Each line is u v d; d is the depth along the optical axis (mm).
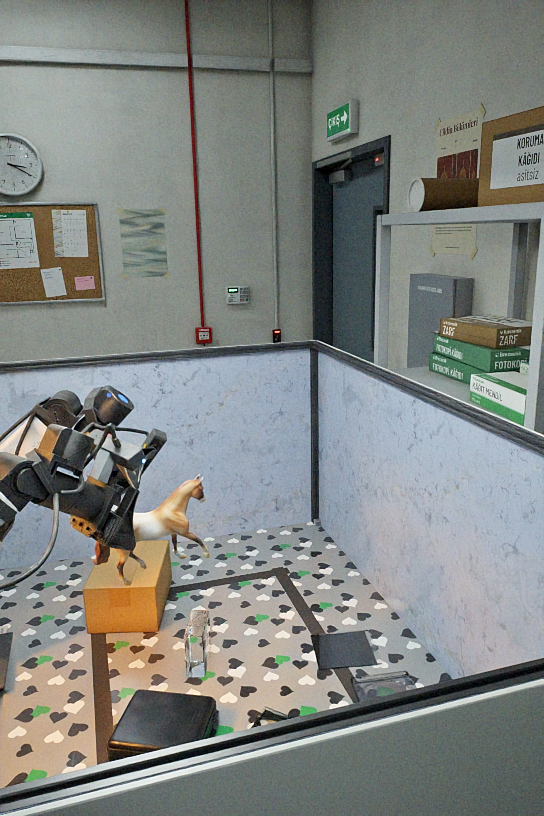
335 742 413
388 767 432
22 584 1742
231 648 1454
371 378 1582
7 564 1827
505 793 472
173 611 1602
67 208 3371
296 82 3517
